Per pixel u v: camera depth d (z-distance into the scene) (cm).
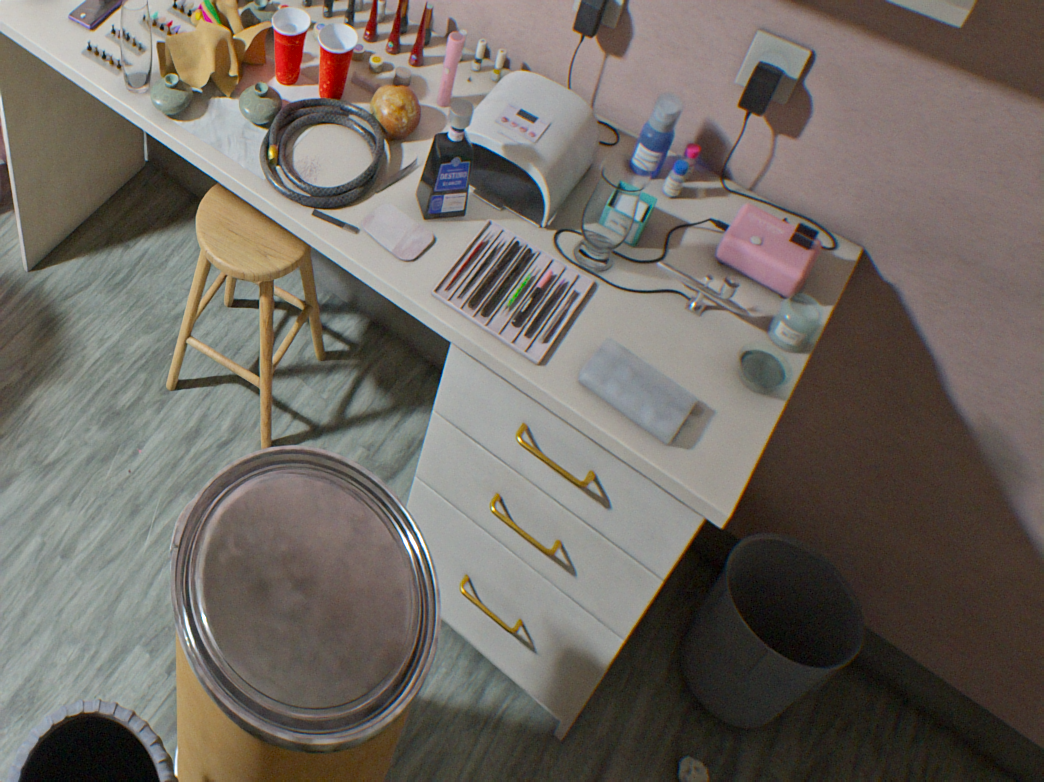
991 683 173.3
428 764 187.8
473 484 168.0
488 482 164.7
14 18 208.7
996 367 147.8
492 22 184.4
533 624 174.4
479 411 157.8
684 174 159.9
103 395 246.0
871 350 160.7
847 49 142.3
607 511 147.2
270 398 224.2
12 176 250.6
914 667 183.3
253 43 190.4
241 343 252.7
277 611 136.6
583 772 184.9
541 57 180.2
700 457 133.6
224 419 239.0
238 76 184.1
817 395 171.6
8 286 270.8
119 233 280.0
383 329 252.0
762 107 150.0
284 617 136.0
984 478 157.1
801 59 146.7
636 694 192.7
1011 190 135.6
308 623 135.2
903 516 170.5
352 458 229.7
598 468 144.3
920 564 172.5
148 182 291.9
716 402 138.6
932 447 160.9
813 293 148.9
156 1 208.6
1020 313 142.0
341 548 141.6
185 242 275.9
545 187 156.3
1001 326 144.7
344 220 165.5
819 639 180.6
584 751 187.1
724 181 164.4
